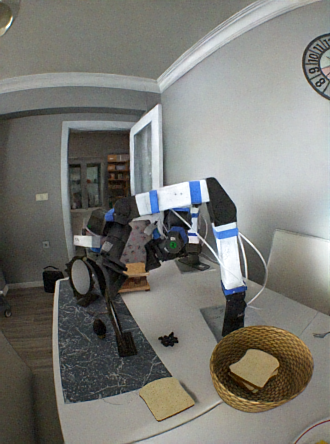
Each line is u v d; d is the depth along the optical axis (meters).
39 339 1.165
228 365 0.370
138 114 2.303
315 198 0.813
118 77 1.825
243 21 0.764
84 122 2.027
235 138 1.284
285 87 0.795
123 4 0.661
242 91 1.104
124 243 0.517
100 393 0.290
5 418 0.156
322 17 0.288
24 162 1.777
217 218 0.457
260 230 1.205
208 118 1.504
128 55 1.404
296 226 0.947
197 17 0.839
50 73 1.404
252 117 1.098
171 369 0.383
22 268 1.943
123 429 0.201
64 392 0.267
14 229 1.841
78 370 0.348
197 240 0.965
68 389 0.280
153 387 0.314
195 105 1.625
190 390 0.312
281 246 0.937
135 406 0.266
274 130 0.971
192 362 0.404
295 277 0.836
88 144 3.728
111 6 0.661
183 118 1.841
